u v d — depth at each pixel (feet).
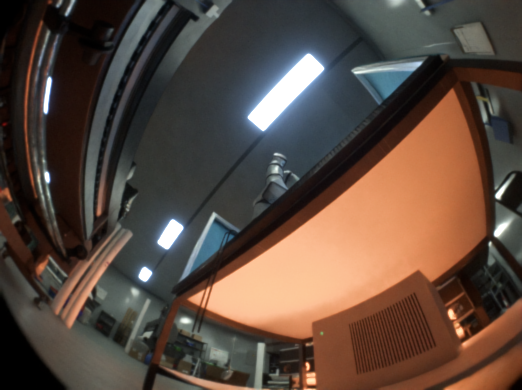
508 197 2.133
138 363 3.769
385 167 1.751
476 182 1.838
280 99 7.875
